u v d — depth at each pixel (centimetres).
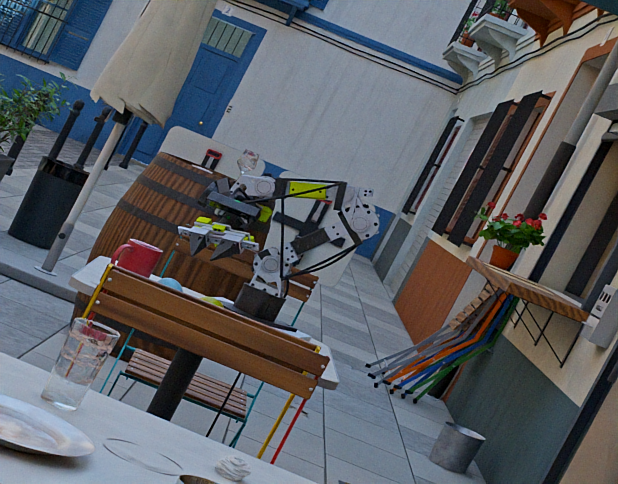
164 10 718.0
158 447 189.1
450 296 1132.2
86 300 631.0
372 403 789.9
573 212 816.7
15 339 579.1
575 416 568.9
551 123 1085.7
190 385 387.0
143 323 251.1
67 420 183.9
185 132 871.5
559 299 676.2
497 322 846.3
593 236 812.2
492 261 812.5
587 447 564.9
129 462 175.8
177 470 181.2
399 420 768.9
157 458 183.2
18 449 160.7
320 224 873.7
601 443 564.7
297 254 342.9
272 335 251.3
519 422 682.7
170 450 190.1
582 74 1082.9
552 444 603.7
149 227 617.4
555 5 1263.4
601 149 815.4
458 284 1122.8
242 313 339.1
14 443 157.0
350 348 997.1
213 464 192.0
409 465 651.9
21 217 870.9
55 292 719.0
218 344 251.0
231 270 412.2
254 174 872.6
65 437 170.2
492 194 1252.2
